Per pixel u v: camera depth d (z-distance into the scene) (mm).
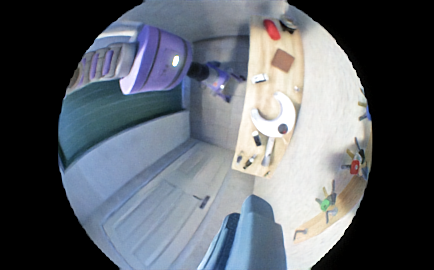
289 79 277
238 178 1043
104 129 507
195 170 1114
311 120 218
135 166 852
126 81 228
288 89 301
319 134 168
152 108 1055
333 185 63
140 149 896
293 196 221
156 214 559
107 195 447
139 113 894
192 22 440
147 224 448
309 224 78
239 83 1034
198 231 500
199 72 581
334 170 84
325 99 128
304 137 260
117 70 138
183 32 630
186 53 290
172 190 831
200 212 663
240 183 977
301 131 289
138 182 793
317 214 80
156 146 1129
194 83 1337
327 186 91
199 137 1756
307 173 193
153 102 1036
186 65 339
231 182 987
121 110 656
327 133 130
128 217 420
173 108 1421
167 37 174
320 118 164
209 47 966
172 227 500
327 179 99
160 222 512
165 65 253
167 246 339
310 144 213
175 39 209
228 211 685
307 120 246
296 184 234
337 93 68
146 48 140
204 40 899
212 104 1385
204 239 451
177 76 356
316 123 187
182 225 539
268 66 293
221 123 1462
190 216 617
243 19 350
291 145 367
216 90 895
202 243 419
